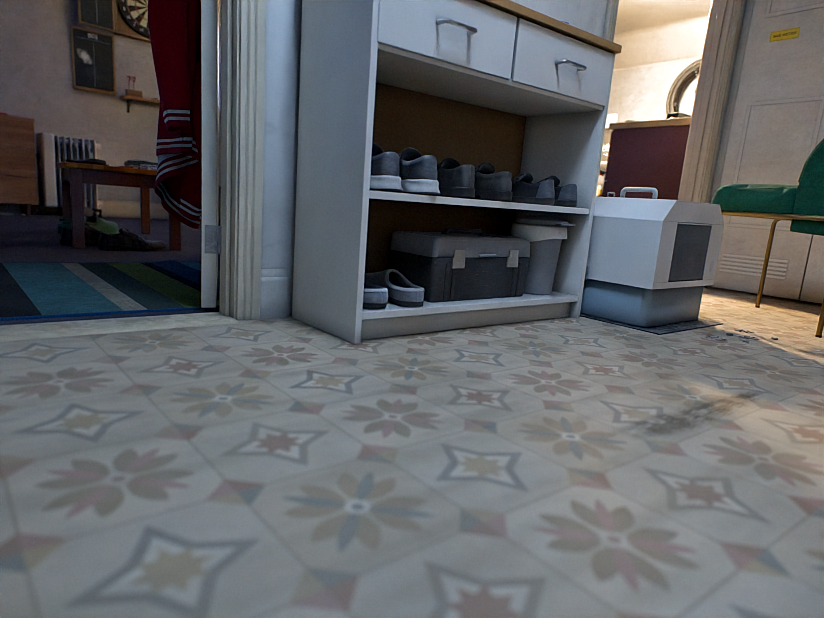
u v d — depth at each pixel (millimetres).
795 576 596
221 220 1546
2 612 468
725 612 531
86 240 2869
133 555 546
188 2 1918
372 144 1419
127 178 2793
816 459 900
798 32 2713
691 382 1268
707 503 730
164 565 534
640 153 3332
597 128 1822
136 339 1271
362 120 1286
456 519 645
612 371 1306
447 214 1888
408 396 1034
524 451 839
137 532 581
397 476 734
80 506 620
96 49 4719
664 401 1121
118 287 1826
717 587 566
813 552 642
